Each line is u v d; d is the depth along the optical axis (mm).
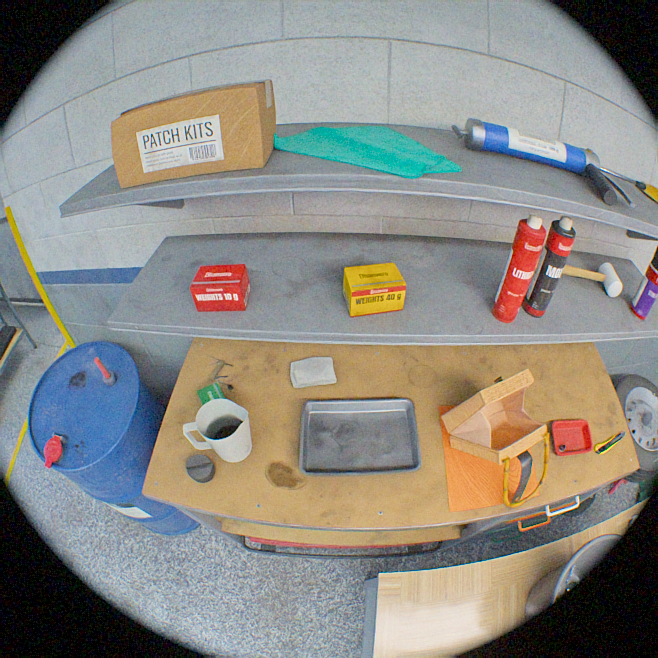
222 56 562
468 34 495
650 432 844
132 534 1221
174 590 1021
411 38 524
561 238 489
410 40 528
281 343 1112
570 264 756
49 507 1174
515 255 519
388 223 833
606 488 1259
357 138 509
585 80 489
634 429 886
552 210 402
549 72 508
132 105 621
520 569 616
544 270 546
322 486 753
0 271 2314
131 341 1210
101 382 977
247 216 843
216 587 1081
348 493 737
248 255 778
